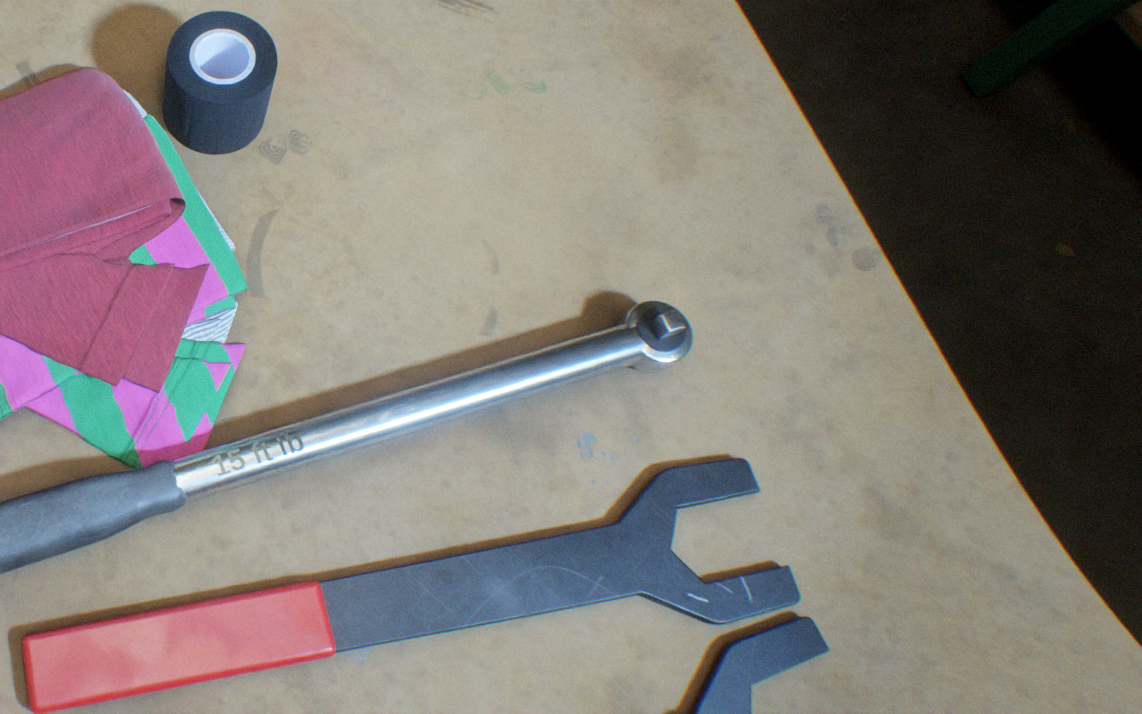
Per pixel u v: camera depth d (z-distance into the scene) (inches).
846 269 21.73
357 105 23.08
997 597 19.18
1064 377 56.80
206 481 18.94
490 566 18.99
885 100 63.59
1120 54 65.12
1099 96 63.92
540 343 20.99
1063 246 59.91
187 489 18.89
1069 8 57.18
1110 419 55.93
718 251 21.84
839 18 65.92
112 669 18.13
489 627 18.87
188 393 20.03
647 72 23.53
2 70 23.30
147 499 18.75
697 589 18.90
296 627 18.46
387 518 19.59
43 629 18.74
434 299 21.32
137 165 20.81
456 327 21.09
